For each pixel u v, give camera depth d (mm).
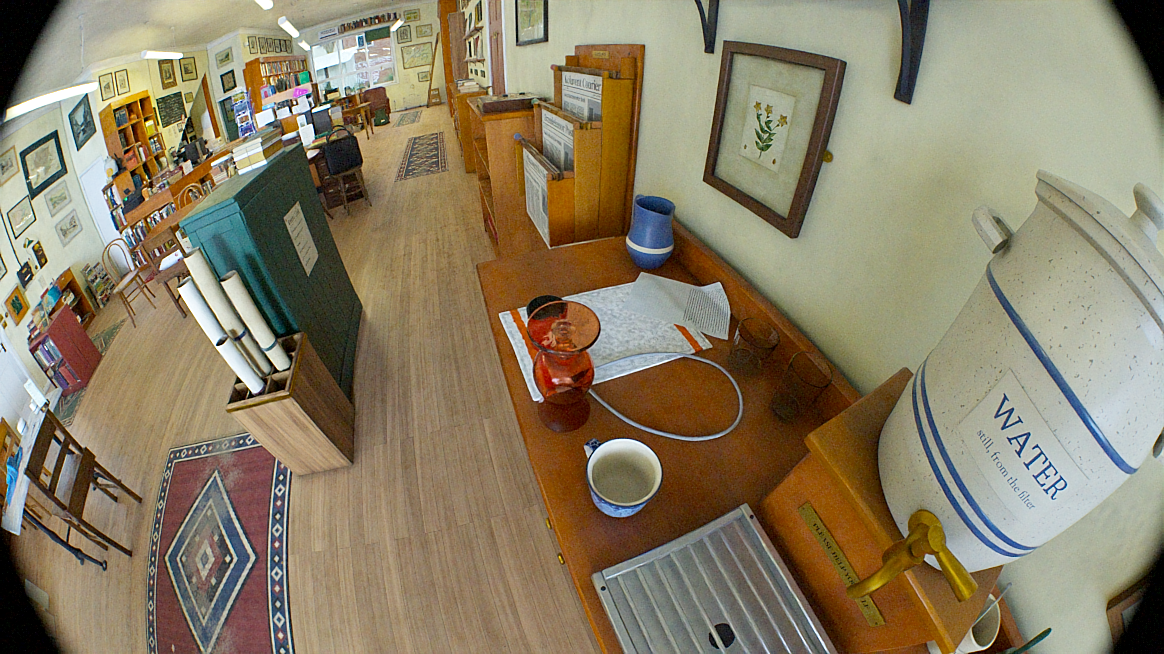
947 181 268
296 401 971
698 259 751
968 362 156
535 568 1052
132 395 1276
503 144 1522
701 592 327
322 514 1095
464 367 1716
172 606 536
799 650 257
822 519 292
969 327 163
